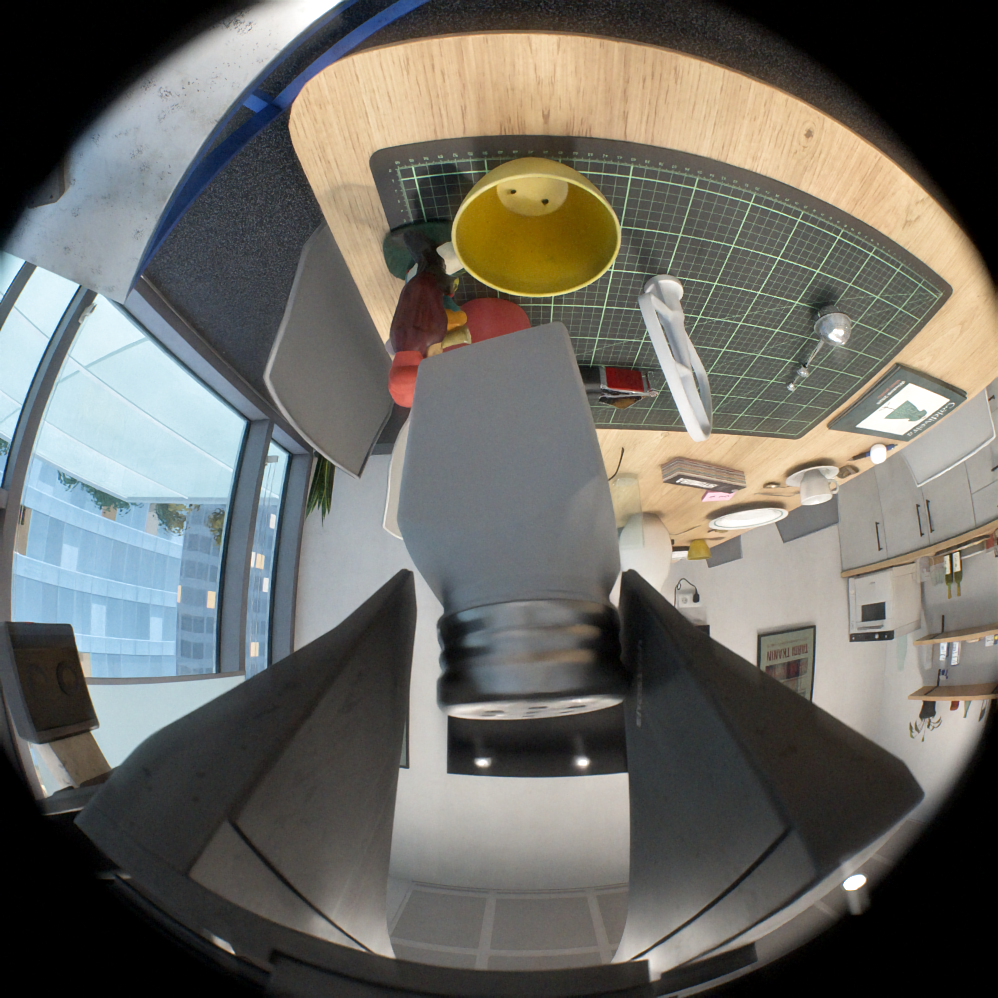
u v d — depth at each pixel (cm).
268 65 11.0
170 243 84.3
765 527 219.2
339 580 230.5
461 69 13.6
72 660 7.9
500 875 170.3
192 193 32.5
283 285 117.1
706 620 207.7
